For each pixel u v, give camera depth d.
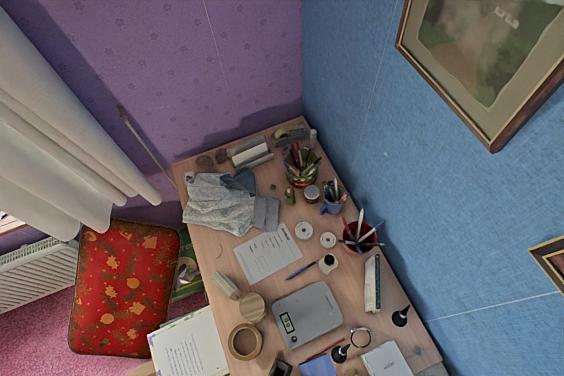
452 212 0.655
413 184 0.761
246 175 1.259
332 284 1.058
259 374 0.954
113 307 1.501
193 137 1.306
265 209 1.182
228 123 1.316
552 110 0.387
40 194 0.988
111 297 1.489
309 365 0.910
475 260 0.640
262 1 0.930
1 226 1.302
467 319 0.753
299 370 0.951
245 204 1.184
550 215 0.443
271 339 0.996
